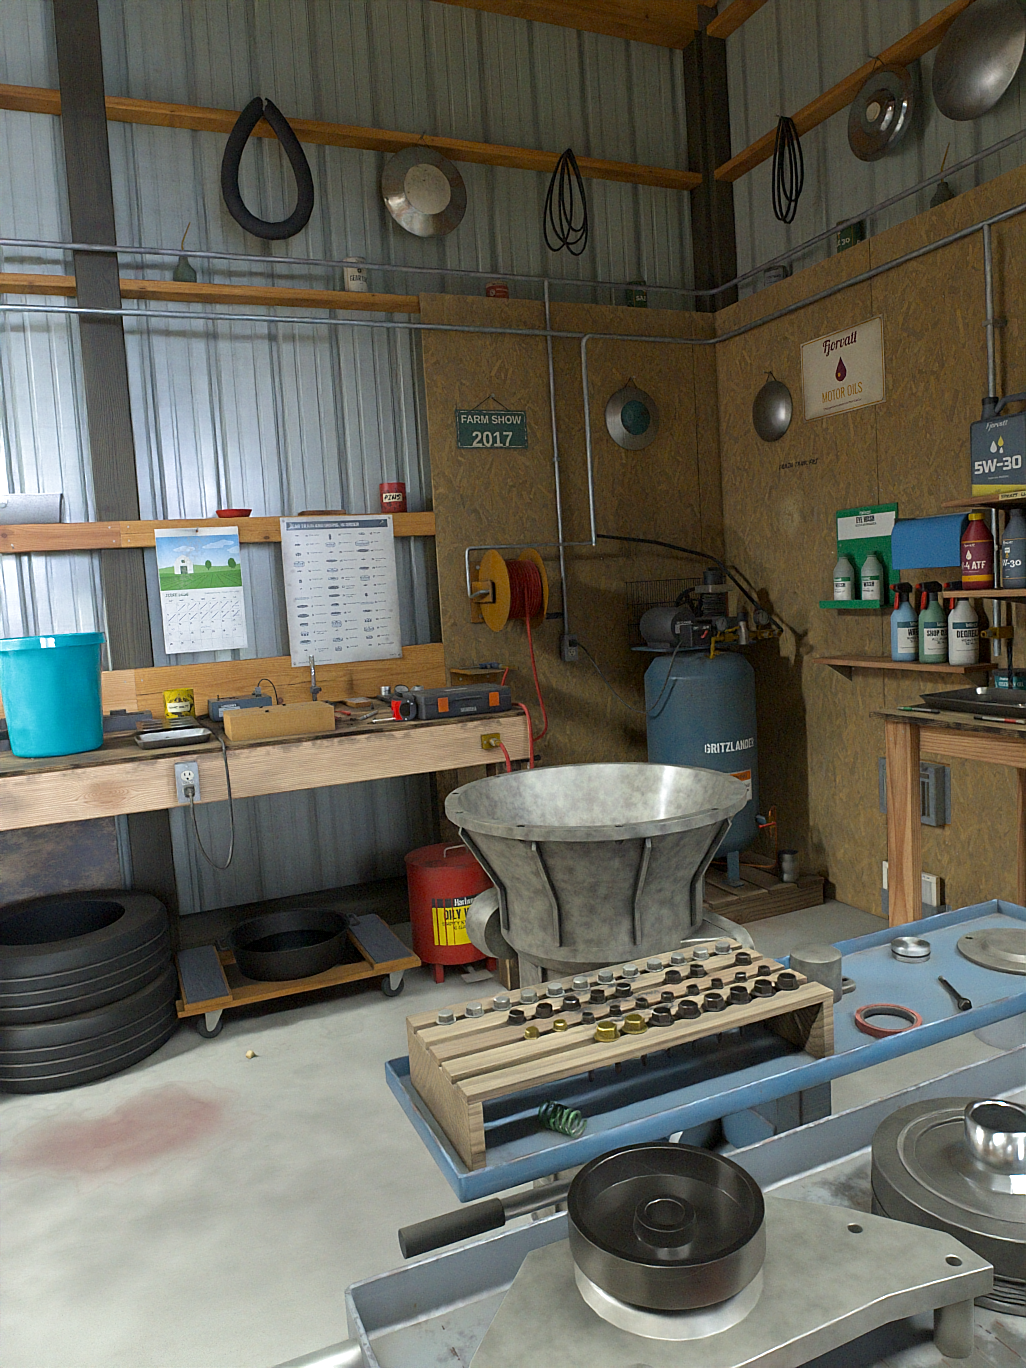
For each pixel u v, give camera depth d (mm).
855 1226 603
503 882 1237
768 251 3905
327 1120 2358
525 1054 763
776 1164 737
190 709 3175
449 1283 630
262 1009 3036
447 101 3677
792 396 3663
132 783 2517
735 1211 582
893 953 1060
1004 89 2724
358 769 2762
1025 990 917
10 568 3173
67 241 3195
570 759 3912
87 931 3136
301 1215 1990
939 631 3016
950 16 2878
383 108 3580
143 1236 1945
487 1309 626
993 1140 642
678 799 1399
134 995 2721
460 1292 633
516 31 3776
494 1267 642
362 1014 2957
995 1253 589
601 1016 824
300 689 3452
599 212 3968
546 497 3798
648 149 4047
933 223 2978
